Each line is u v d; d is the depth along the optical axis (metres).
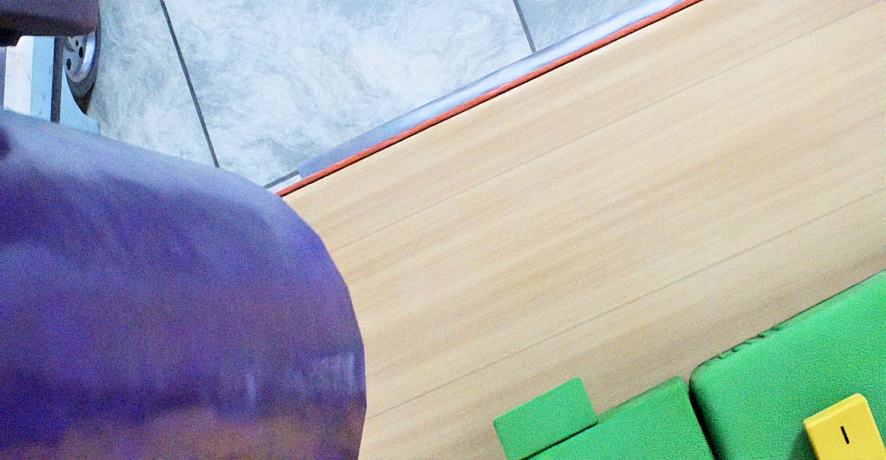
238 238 0.071
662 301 0.376
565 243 0.381
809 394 0.328
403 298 0.387
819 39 0.372
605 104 0.381
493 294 0.383
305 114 1.324
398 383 0.386
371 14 1.319
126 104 1.354
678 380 0.346
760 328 0.371
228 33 1.340
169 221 0.064
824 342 0.328
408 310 0.387
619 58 0.381
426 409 0.385
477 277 0.384
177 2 1.350
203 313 0.063
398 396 0.386
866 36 0.370
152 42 1.352
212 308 0.064
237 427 0.065
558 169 0.382
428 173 0.387
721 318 0.373
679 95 0.377
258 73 1.334
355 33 1.320
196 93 1.343
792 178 0.372
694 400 0.338
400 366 0.386
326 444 0.077
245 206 0.076
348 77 1.319
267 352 0.069
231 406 0.064
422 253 0.387
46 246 0.052
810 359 0.328
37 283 0.050
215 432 0.062
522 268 0.382
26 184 0.053
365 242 0.389
